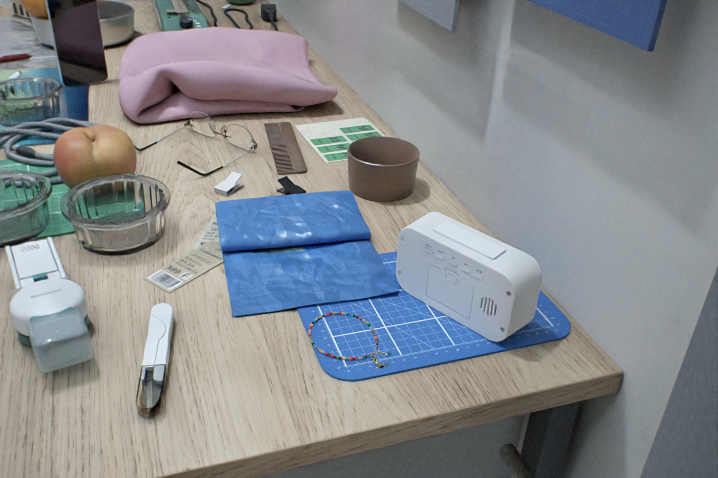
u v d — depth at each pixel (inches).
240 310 24.85
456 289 24.14
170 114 39.97
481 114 30.13
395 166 31.58
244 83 39.96
